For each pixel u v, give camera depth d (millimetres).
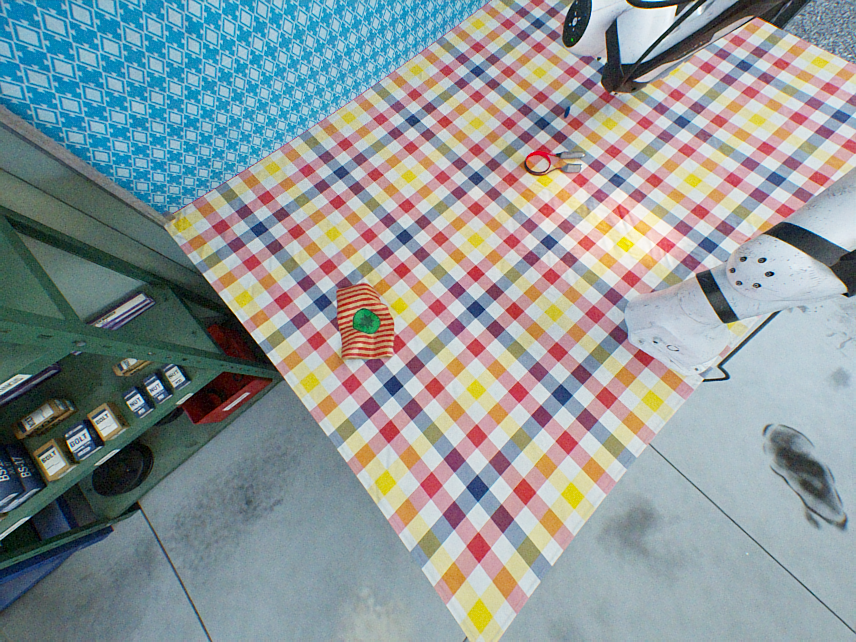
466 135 947
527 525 645
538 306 785
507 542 636
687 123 952
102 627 1287
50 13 534
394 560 1333
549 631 1273
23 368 599
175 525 1377
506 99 987
